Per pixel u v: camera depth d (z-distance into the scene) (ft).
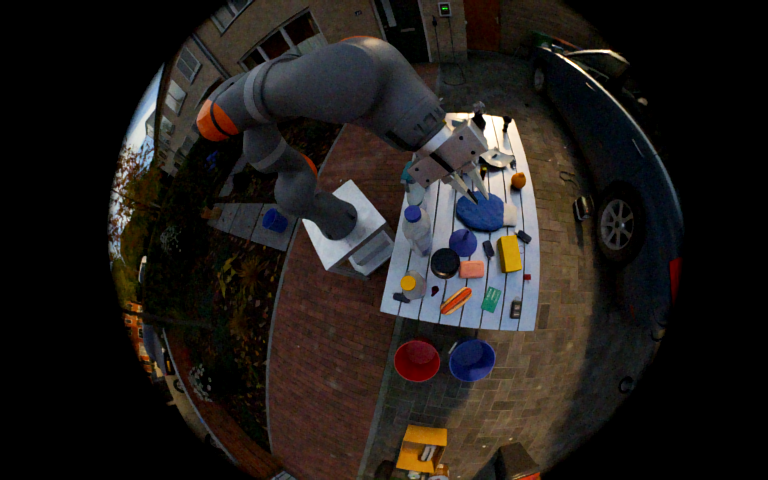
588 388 1.682
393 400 3.279
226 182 10.196
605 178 2.675
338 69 0.392
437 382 3.276
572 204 3.867
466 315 1.794
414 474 1.716
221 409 3.240
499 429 2.201
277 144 1.338
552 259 3.603
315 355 4.147
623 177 1.896
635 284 1.396
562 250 3.581
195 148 8.059
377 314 4.266
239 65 7.803
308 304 4.786
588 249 3.290
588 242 3.351
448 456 2.107
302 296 4.929
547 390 2.299
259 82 0.511
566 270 3.368
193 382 1.948
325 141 7.566
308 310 4.716
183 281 8.256
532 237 1.889
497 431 2.184
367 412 3.220
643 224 1.356
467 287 1.906
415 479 1.730
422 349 3.674
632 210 1.705
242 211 7.596
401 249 2.263
